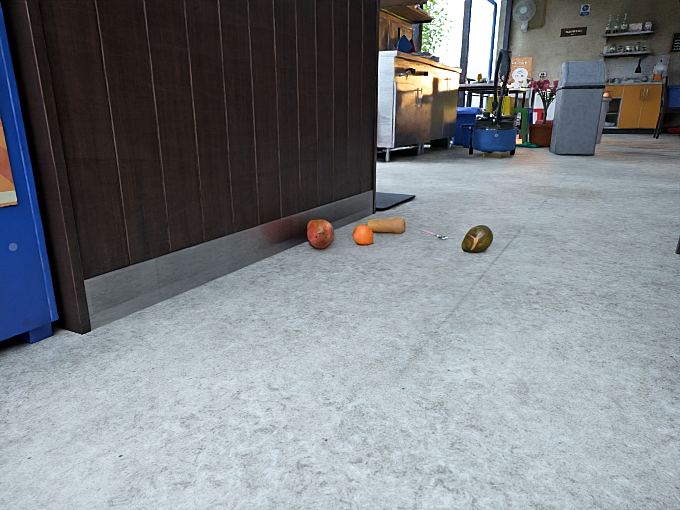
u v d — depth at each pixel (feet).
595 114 14.805
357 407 2.254
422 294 3.653
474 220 6.162
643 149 17.579
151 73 3.213
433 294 3.653
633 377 2.520
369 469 1.865
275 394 2.358
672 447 2.001
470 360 2.682
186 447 1.990
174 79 3.375
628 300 3.544
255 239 4.377
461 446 1.994
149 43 3.165
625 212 6.637
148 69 3.182
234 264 4.168
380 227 5.426
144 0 3.096
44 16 2.590
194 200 3.683
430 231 5.593
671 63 29.122
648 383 2.466
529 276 4.057
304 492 1.754
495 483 1.799
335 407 2.254
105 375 2.534
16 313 2.753
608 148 18.167
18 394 2.371
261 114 4.241
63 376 2.528
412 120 14.102
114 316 3.186
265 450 1.970
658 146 19.014
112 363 2.654
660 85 27.954
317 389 2.400
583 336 2.974
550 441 2.029
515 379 2.494
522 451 1.968
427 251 4.786
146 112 3.210
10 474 1.854
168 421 2.156
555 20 31.339
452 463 1.899
